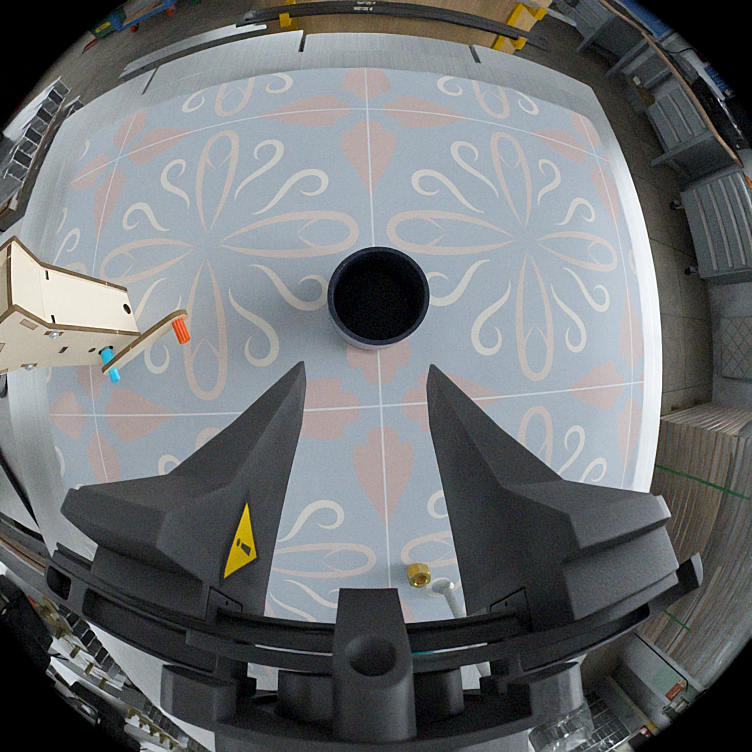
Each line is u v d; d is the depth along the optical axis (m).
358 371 0.164
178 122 0.140
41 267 0.071
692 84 0.520
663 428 1.247
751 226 0.699
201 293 0.152
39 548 0.920
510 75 0.164
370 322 0.160
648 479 0.227
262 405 0.082
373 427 0.167
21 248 0.052
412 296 0.151
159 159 0.141
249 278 0.155
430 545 0.175
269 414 0.079
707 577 0.683
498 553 0.061
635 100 1.271
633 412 0.189
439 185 0.163
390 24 0.569
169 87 0.134
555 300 0.175
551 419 0.179
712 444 0.886
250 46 0.160
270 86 0.146
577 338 0.178
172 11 0.792
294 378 0.096
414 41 0.177
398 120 0.158
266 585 0.076
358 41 0.172
